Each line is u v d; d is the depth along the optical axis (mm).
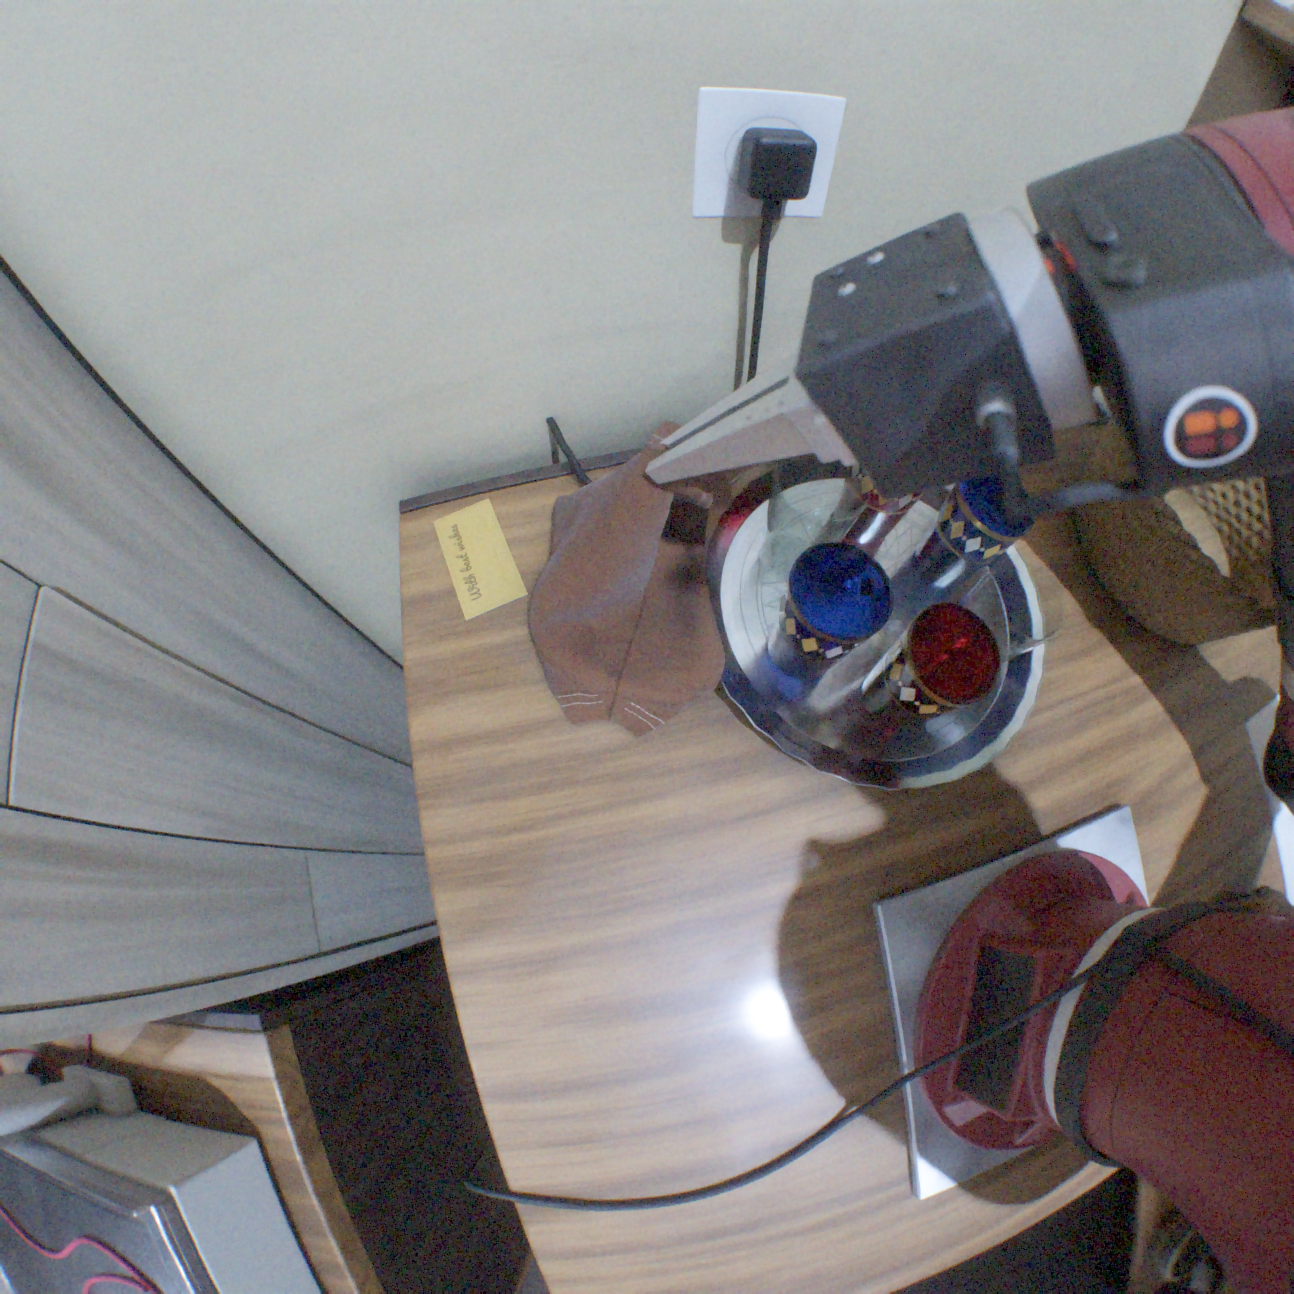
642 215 245
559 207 231
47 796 161
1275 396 55
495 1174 474
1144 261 66
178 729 277
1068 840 289
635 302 303
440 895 297
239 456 323
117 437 238
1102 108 151
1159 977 137
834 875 299
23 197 92
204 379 254
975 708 331
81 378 198
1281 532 168
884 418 144
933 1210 209
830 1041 263
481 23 126
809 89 176
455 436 378
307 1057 289
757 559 371
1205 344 61
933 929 275
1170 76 108
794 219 257
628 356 346
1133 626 354
